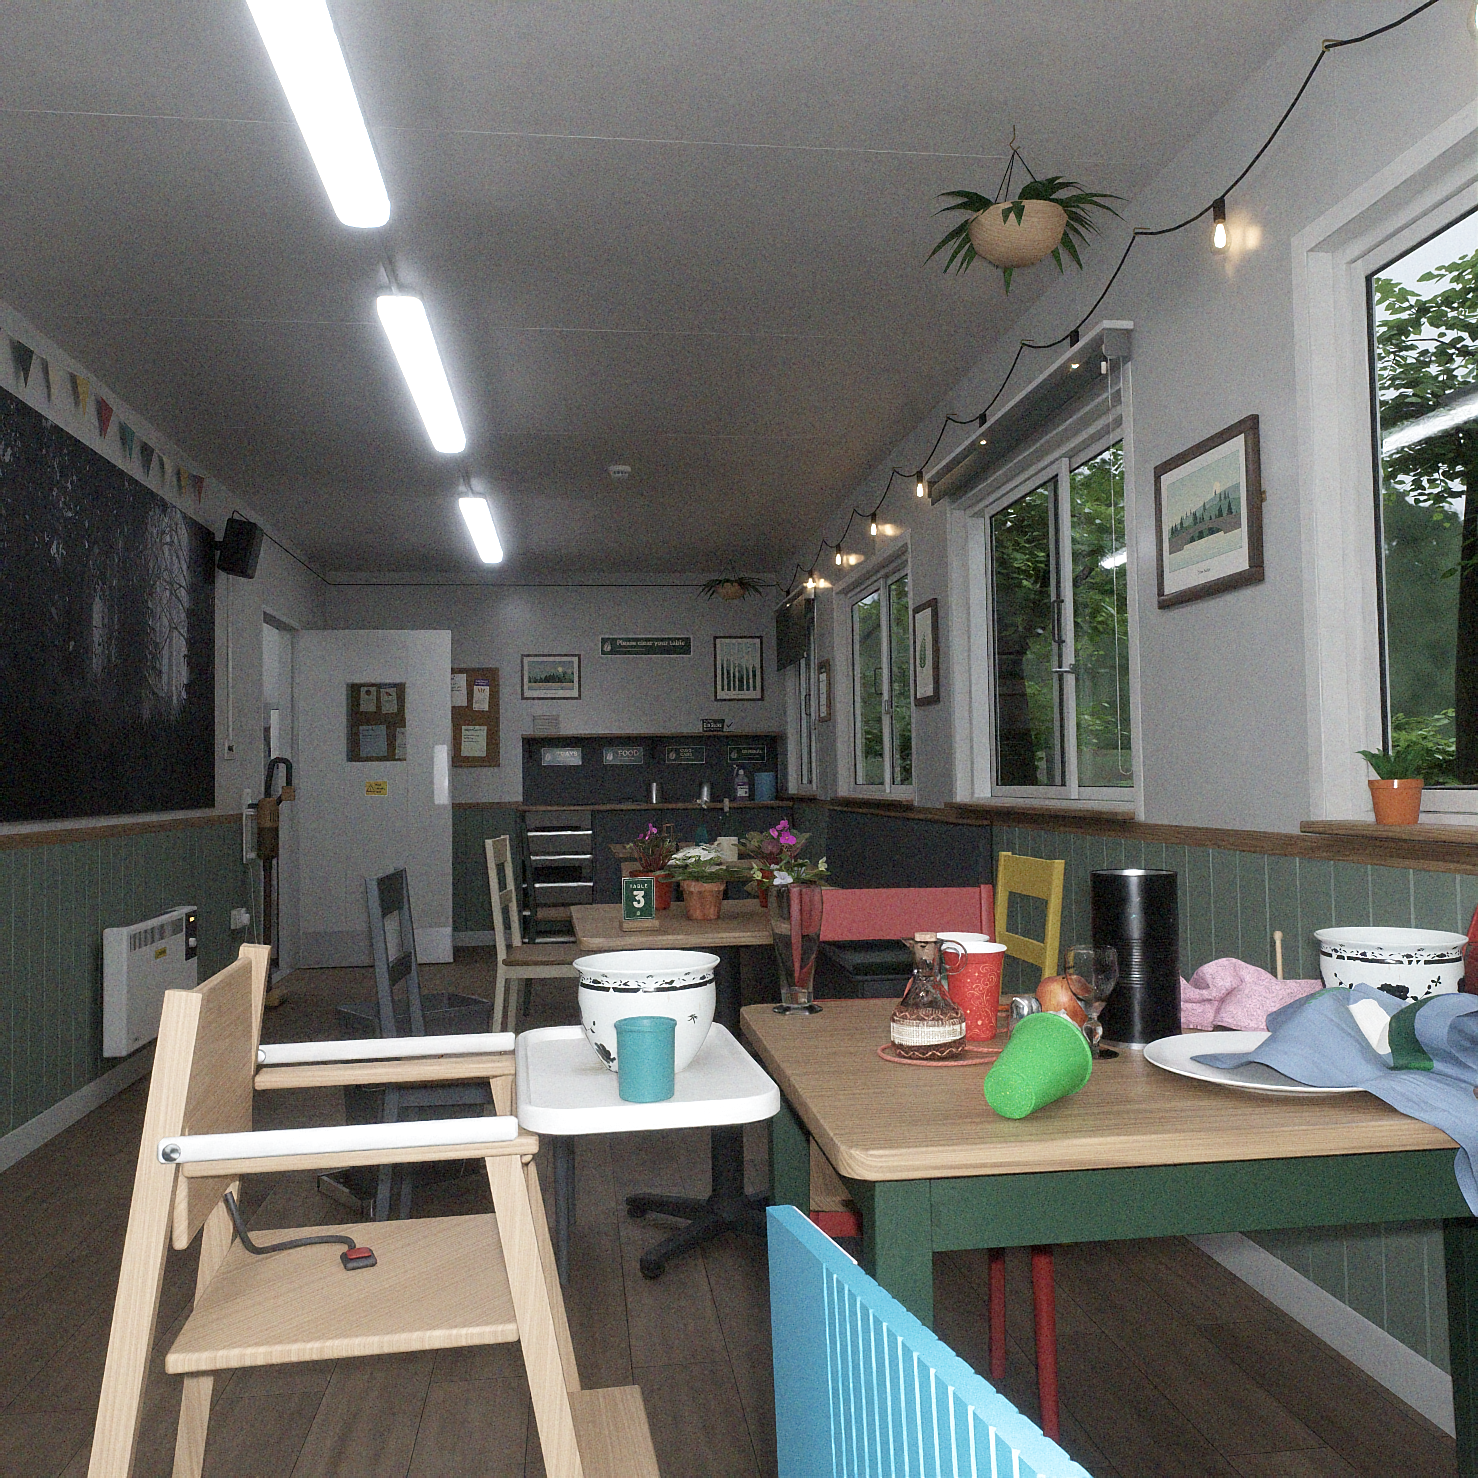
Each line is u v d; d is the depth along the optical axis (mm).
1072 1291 2628
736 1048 1465
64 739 4035
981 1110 1207
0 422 3609
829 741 6984
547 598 8564
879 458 5651
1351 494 2361
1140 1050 1456
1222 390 2725
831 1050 1484
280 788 7510
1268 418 2547
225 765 5932
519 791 8488
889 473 5595
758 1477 1948
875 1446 668
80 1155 3725
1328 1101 1219
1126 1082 1307
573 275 3554
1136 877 1468
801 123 2749
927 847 4868
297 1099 4349
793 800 8124
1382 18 2176
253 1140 1141
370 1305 1268
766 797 8464
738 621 8723
